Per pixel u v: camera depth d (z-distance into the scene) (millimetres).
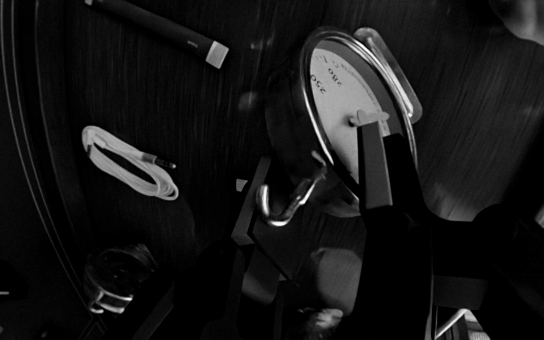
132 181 192
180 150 173
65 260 222
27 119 150
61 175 185
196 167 177
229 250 66
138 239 235
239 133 158
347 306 220
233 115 153
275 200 84
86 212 228
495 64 106
